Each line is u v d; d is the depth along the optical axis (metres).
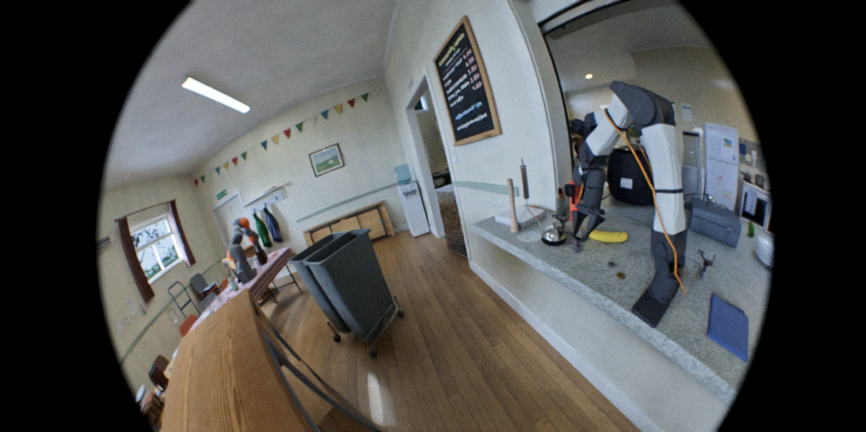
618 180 0.619
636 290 0.275
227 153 2.230
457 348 1.262
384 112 3.149
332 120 2.889
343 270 1.146
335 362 1.307
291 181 2.973
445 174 4.022
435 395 0.961
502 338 1.232
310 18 0.867
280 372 0.266
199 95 0.709
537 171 0.805
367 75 2.698
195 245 1.986
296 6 0.612
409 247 3.136
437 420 0.805
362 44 1.726
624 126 0.250
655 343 0.175
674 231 0.170
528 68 0.547
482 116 0.993
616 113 0.243
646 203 0.532
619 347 0.533
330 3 0.784
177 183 1.476
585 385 0.699
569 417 0.584
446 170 4.438
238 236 1.506
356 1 0.892
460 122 1.248
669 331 0.156
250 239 1.890
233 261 2.013
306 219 3.287
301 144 2.831
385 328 1.458
